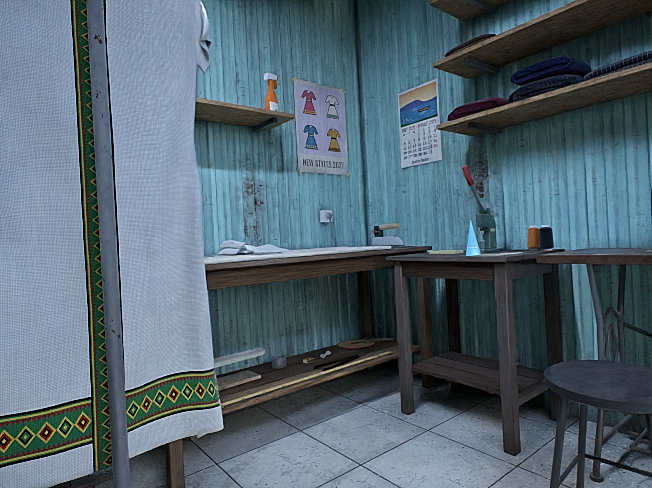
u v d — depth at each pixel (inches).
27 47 29.67
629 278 67.01
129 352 32.82
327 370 79.54
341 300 106.25
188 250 36.25
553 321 72.54
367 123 111.47
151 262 33.81
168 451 57.22
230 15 89.34
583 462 47.51
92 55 29.90
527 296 79.61
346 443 69.25
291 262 69.13
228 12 89.07
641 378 40.34
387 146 106.27
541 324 77.80
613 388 38.27
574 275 72.99
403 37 100.15
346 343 99.49
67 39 31.05
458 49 77.79
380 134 107.43
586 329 72.25
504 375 63.14
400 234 104.22
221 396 69.89
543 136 76.37
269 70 94.97
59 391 30.25
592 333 71.55
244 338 89.54
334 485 57.68
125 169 32.94
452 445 66.77
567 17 63.51
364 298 106.24
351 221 109.66
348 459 64.23
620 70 58.05
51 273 30.79
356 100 111.48
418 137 97.85
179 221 36.20
